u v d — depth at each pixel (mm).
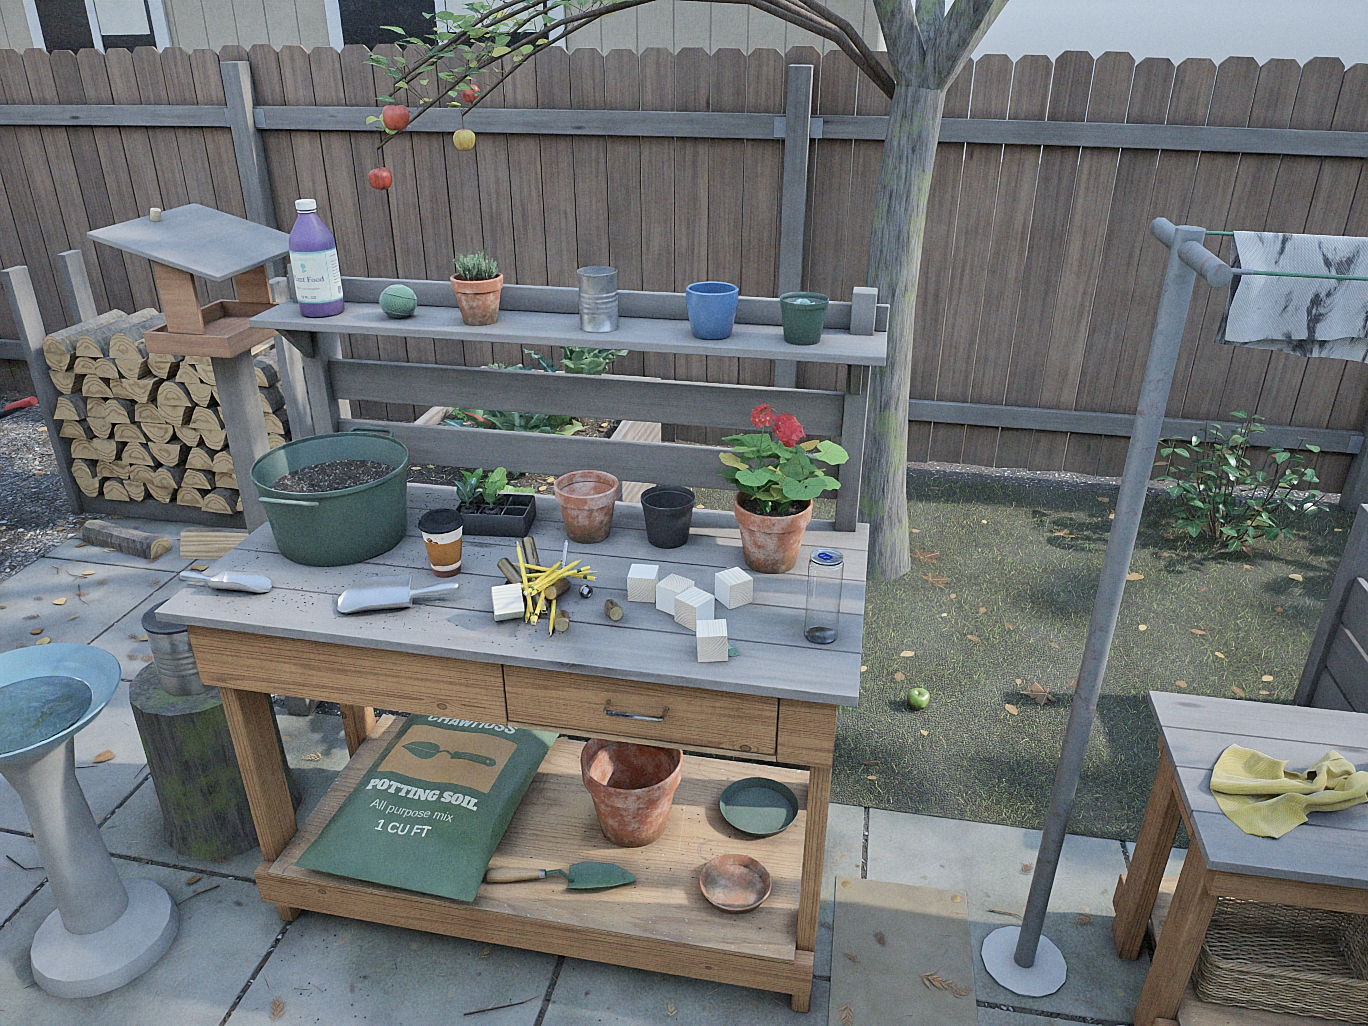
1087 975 2075
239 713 1930
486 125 4082
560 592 1777
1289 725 1885
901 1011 1998
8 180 4664
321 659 1772
